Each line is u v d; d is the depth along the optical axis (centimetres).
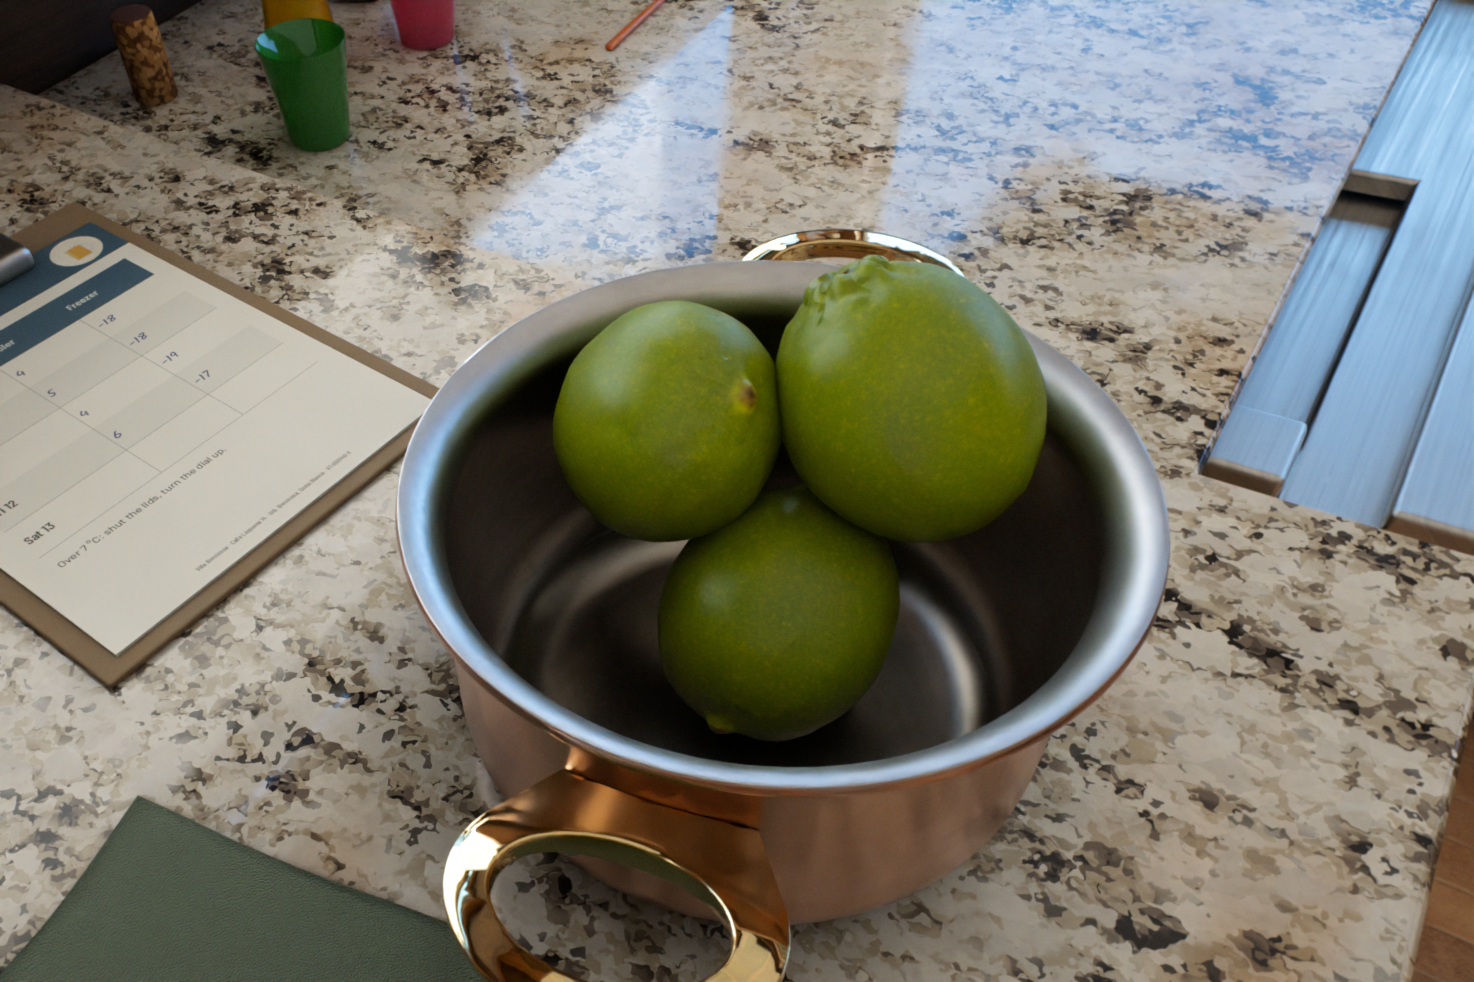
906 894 28.9
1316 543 37.9
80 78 70.1
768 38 67.7
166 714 36.6
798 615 30.1
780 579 30.3
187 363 47.3
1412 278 58.7
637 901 31.5
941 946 30.2
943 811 26.1
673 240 55.7
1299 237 52.1
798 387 28.7
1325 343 58.3
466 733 35.3
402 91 66.9
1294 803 32.2
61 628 38.8
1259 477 49.7
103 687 37.4
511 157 61.6
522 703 24.6
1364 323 56.9
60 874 33.2
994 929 30.4
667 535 31.0
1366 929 30.0
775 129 61.4
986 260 52.9
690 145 61.0
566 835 24.9
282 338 48.0
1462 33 72.6
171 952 31.3
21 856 33.7
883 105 62.1
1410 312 57.1
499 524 35.2
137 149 59.4
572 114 63.9
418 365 47.0
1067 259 52.4
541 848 25.2
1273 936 30.0
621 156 60.9
